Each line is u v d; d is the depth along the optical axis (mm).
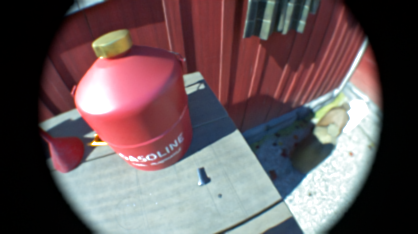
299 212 836
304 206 861
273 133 1324
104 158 274
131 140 177
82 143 290
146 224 193
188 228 194
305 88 1084
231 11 449
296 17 515
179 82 195
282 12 454
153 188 239
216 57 572
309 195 911
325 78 1137
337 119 993
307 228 742
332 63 1009
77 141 278
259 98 899
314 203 862
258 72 719
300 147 1000
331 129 814
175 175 258
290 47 690
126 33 154
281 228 185
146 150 203
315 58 845
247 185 243
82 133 317
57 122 339
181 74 203
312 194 912
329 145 819
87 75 160
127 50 165
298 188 964
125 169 261
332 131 803
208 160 279
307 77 963
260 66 694
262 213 208
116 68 152
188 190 239
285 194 945
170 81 176
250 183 245
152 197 227
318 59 877
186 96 251
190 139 297
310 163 914
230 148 297
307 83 1041
